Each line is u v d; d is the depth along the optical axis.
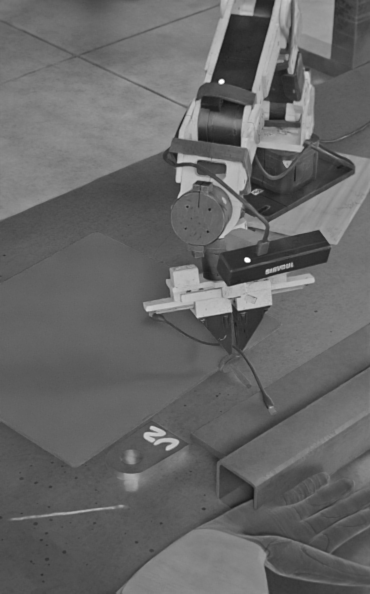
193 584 1.297
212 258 1.526
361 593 1.314
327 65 4.365
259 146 1.916
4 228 1.904
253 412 1.536
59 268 1.807
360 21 4.204
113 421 1.536
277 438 1.420
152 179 2.015
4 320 1.707
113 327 1.691
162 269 1.800
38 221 1.918
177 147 1.449
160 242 1.865
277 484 1.383
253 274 1.411
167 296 1.746
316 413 1.453
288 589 1.320
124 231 1.892
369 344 1.641
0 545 1.378
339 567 1.299
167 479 1.459
